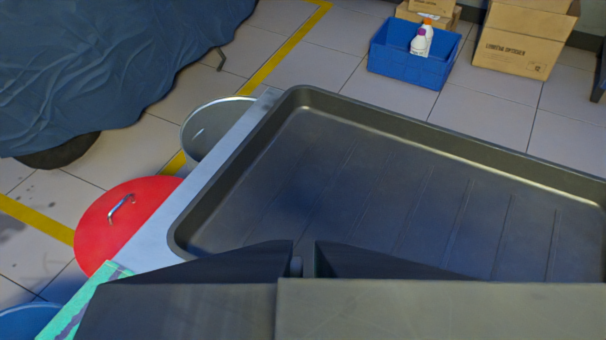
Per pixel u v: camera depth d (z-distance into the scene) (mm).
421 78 2303
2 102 1483
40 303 1036
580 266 627
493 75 2416
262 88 2312
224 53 2515
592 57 2542
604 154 2031
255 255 84
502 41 2322
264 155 760
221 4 2139
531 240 654
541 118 2189
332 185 718
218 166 747
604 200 687
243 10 2350
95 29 1509
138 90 1839
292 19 2769
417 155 766
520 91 2327
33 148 1650
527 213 687
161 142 2039
